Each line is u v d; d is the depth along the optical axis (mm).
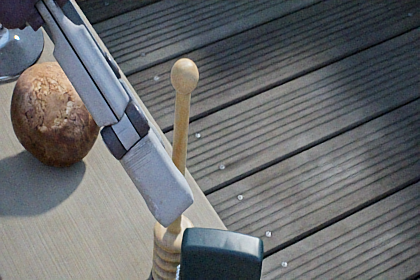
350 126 1924
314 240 1733
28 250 523
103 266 520
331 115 1936
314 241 1731
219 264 457
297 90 1975
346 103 1961
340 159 1863
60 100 547
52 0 390
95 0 2105
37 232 531
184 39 2048
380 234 1752
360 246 1732
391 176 1845
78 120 548
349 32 2101
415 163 1871
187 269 461
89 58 397
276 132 1896
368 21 2129
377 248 1732
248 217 1756
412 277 1700
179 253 501
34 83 550
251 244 458
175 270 504
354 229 1755
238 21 2097
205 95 1946
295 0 2156
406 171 1856
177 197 418
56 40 395
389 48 2077
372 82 2006
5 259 518
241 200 1780
